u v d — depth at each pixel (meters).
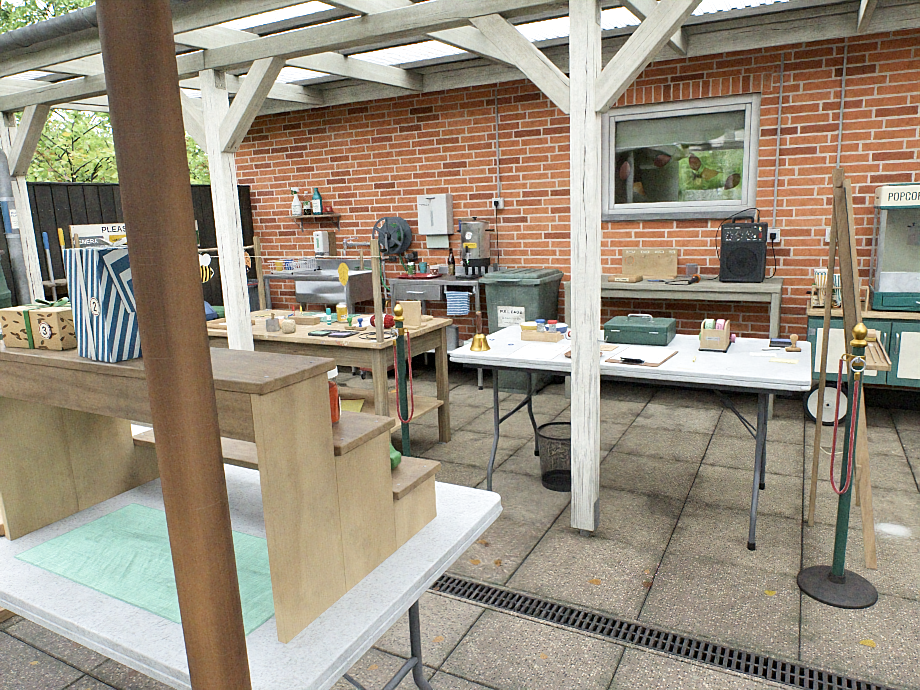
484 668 1.995
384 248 5.901
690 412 4.357
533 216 5.178
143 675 2.013
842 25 3.664
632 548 2.662
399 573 1.192
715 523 2.841
